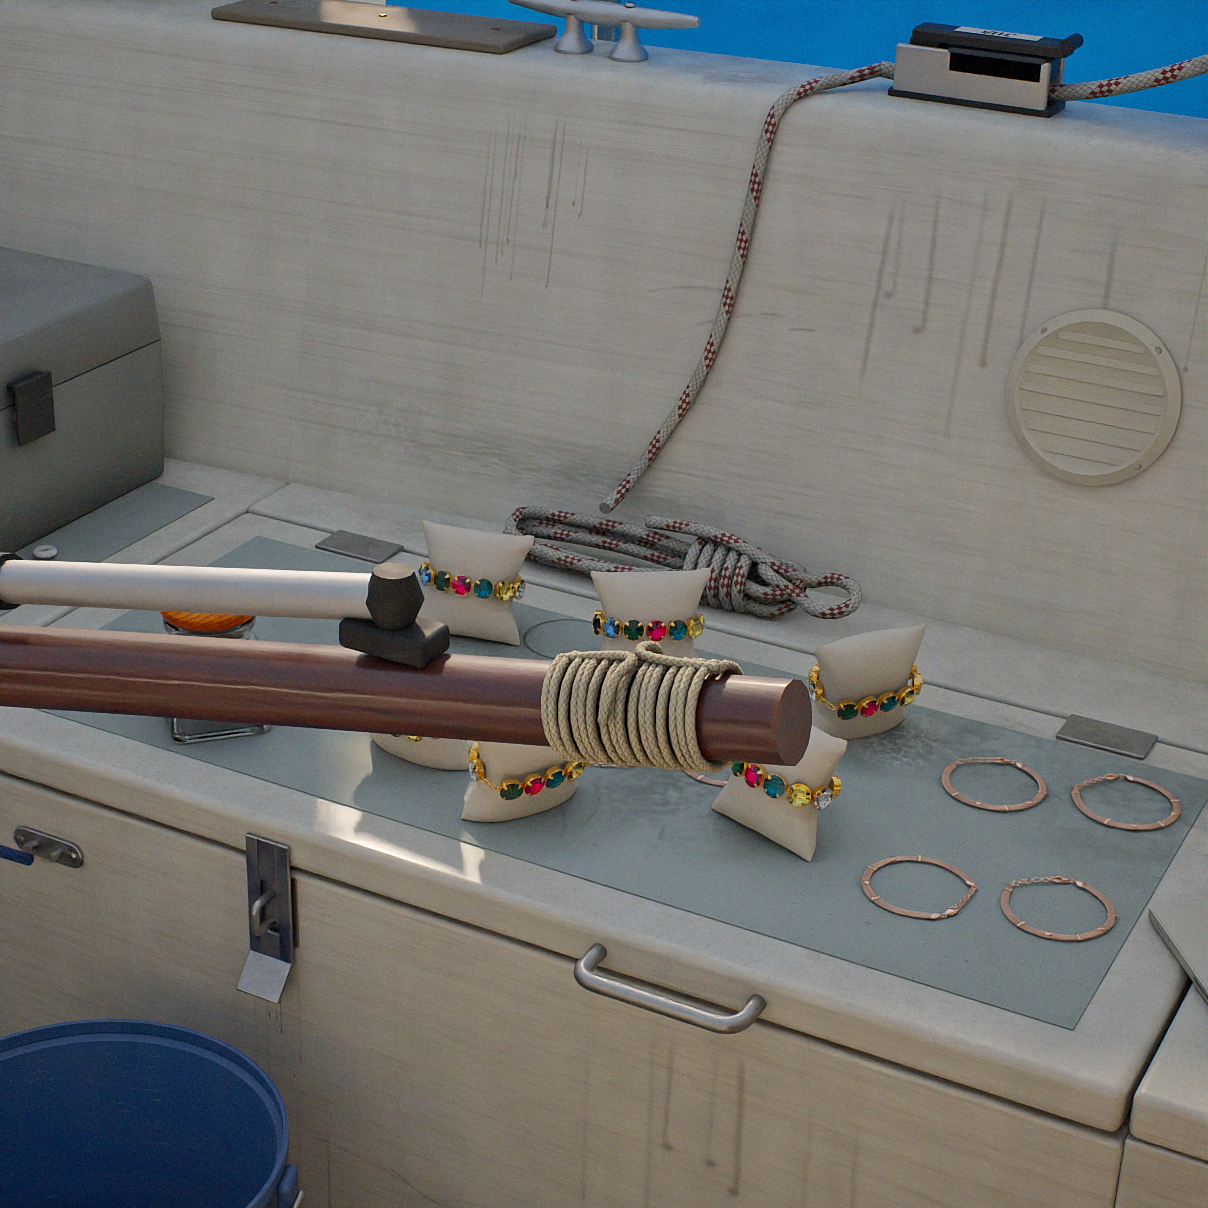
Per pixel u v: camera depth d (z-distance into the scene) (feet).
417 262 5.942
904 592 5.584
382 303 6.004
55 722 4.968
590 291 5.776
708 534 5.578
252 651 3.057
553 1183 4.638
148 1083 4.780
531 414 5.907
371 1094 4.792
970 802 4.751
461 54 5.828
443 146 5.848
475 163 5.824
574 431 5.871
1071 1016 4.094
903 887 4.463
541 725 2.826
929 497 5.510
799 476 5.649
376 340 6.033
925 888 4.462
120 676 3.140
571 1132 4.561
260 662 3.035
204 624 4.788
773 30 6.398
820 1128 4.257
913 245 5.411
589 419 5.849
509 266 5.846
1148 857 4.590
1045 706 5.174
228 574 3.036
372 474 6.118
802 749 2.739
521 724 2.840
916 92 5.494
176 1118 4.791
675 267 5.678
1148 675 5.326
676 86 5.612
